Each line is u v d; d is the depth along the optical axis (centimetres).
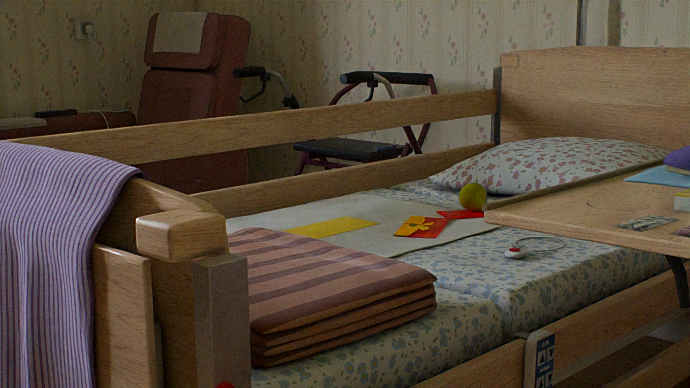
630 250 191.4
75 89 392.9
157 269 115.4
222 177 348.9
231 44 362.0
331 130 252.0
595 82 282.0
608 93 279.5
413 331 142.1
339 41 371.8
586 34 295.0
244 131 229.5
